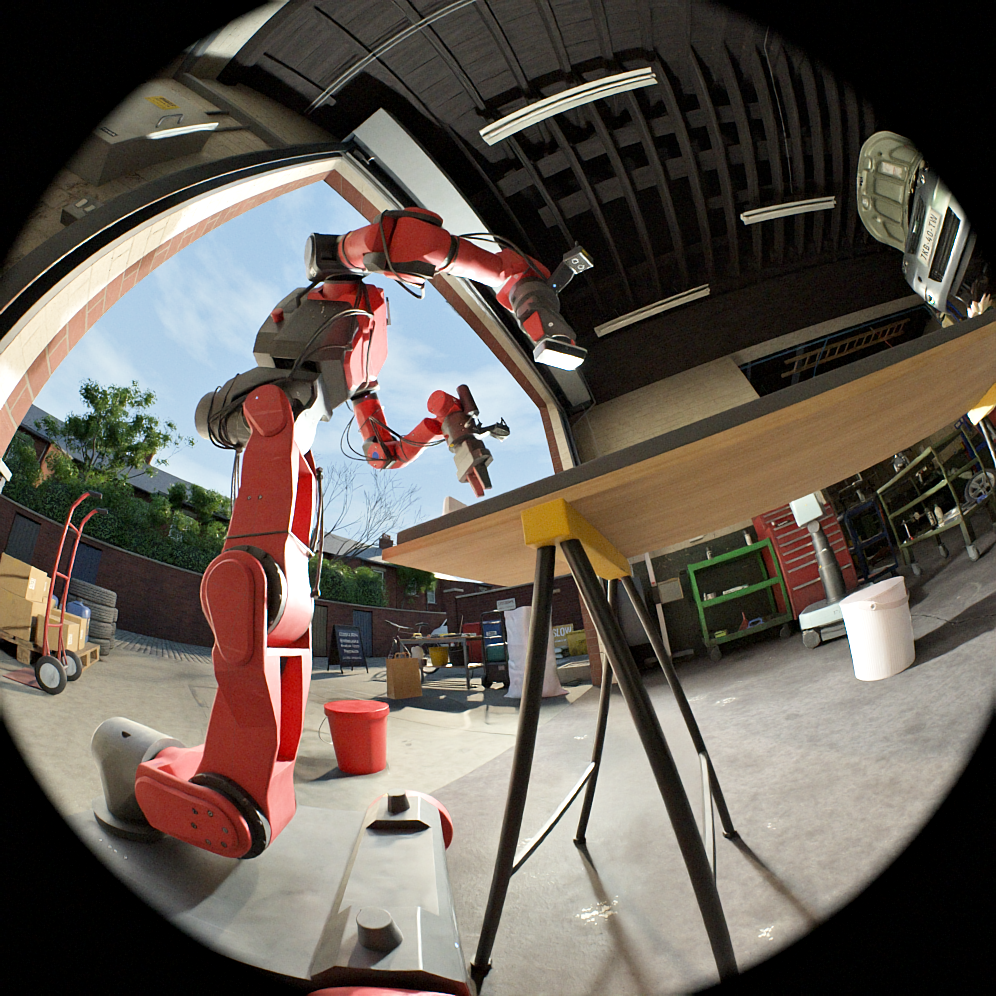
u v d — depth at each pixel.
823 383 0.199
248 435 0.457
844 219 1.320
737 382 2.893
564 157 1.647
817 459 0.289
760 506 0.440
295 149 0.591
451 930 0.099
